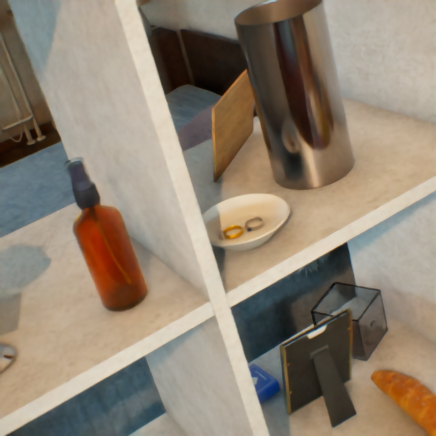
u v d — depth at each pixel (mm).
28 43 872
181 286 748
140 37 601
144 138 668
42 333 738
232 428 856
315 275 1869
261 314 1809
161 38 3316
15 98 4621
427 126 917
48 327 744
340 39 1007
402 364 1118
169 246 750
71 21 698
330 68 809
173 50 3362
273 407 1109
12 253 900
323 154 835
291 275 1870
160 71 3361
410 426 1014
